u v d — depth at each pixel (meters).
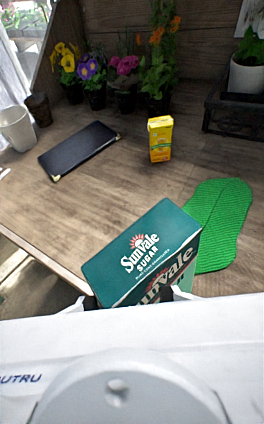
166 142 0.528
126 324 0.096
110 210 0.514
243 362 0.069
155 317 0.098
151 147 0.540
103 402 0.053
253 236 0.410
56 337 0.095
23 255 1.446
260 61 0.542
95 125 0.715
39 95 0.776
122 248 0.153
